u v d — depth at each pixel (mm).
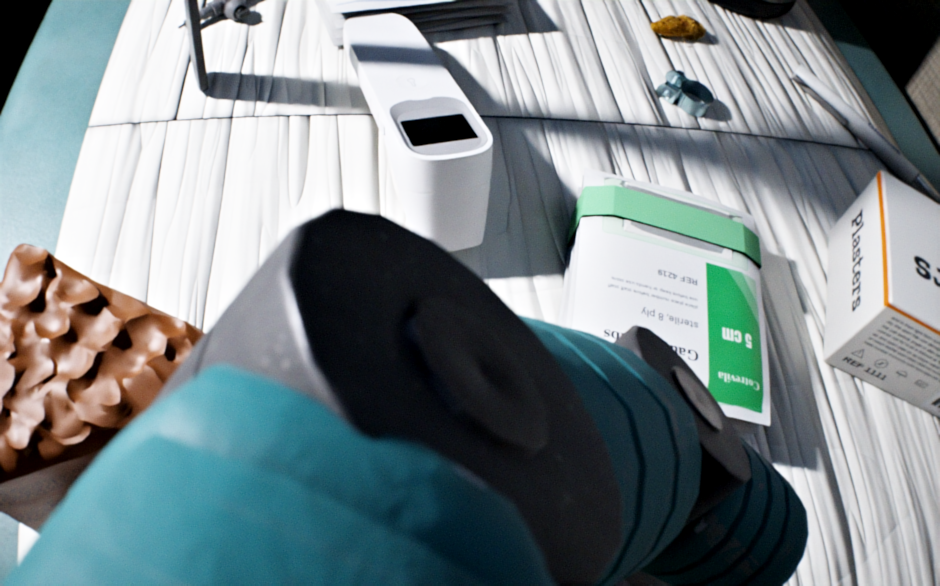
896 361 275
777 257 325
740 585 96
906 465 275
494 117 340
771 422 276
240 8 342
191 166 294
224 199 288
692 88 375
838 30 474
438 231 271
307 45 347
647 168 339
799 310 310
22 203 273
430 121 273
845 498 262
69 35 334
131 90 313
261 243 280
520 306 285
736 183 346
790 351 297
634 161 340
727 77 395
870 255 281
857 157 383
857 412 286
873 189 298
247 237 280
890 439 281
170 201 283
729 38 421
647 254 273
